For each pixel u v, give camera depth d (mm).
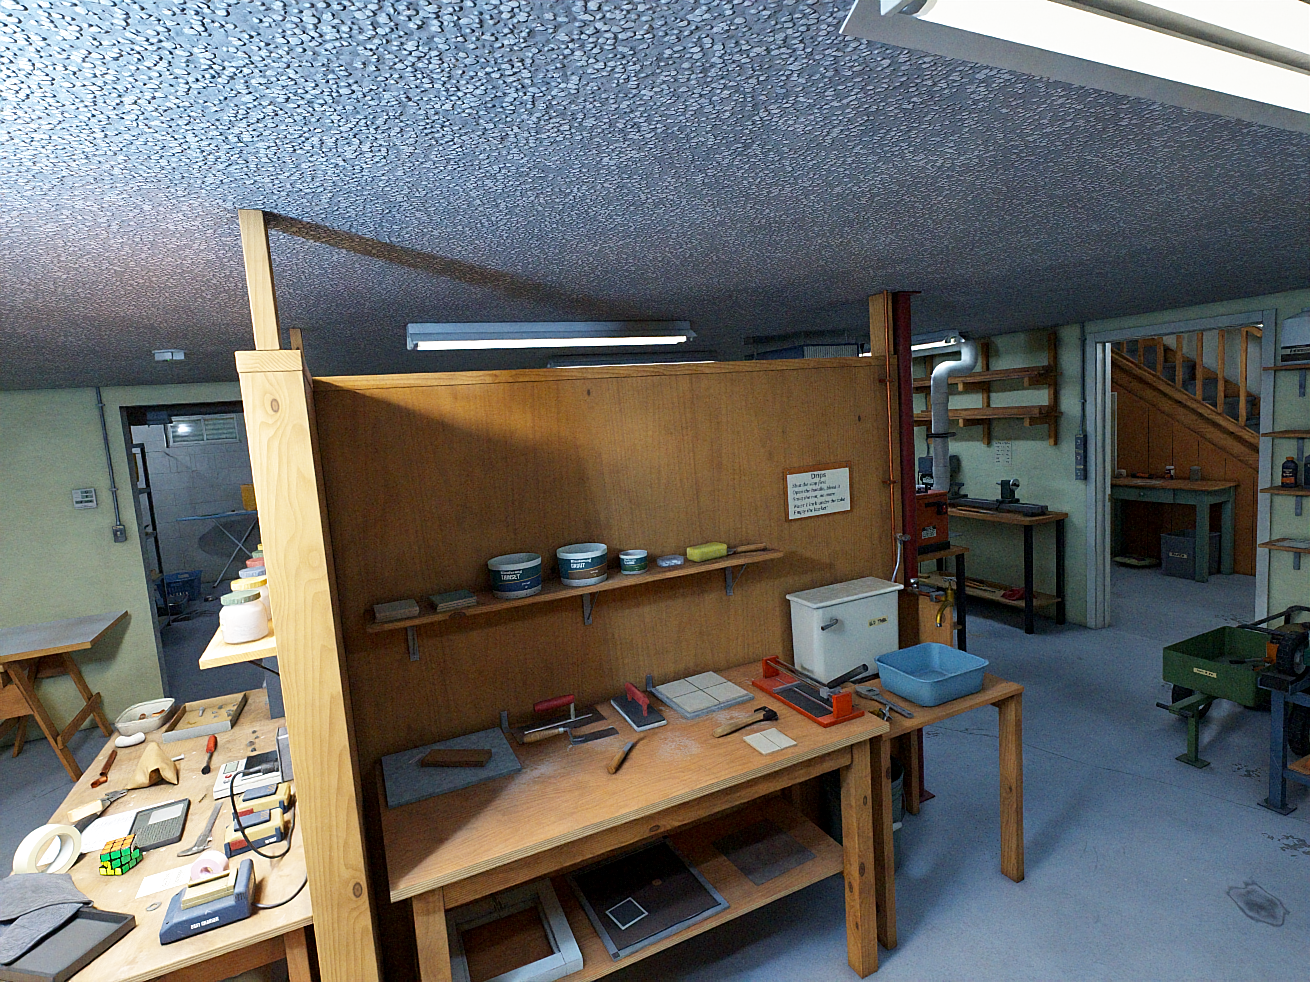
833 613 2387
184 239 1329
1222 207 1671
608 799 1666
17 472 4063
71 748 4019
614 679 2256
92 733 4212
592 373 2149
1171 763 3049
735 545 2424
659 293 2315
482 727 2077
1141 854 2480
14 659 3428
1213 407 6098
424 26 683
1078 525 4798
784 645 2547
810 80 856
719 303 2632
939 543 4354
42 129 841
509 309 2423
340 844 1314
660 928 1848
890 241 1782
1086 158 1231
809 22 725
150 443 8216
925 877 2442
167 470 8307
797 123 985
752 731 1960
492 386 2020
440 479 1974
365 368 4247
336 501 1861
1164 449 6230
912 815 2806
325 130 899
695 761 1816
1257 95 776
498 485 2048
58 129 844
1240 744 3163
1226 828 2589
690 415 2311
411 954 2032
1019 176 1309
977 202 1470
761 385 2425
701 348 4530
